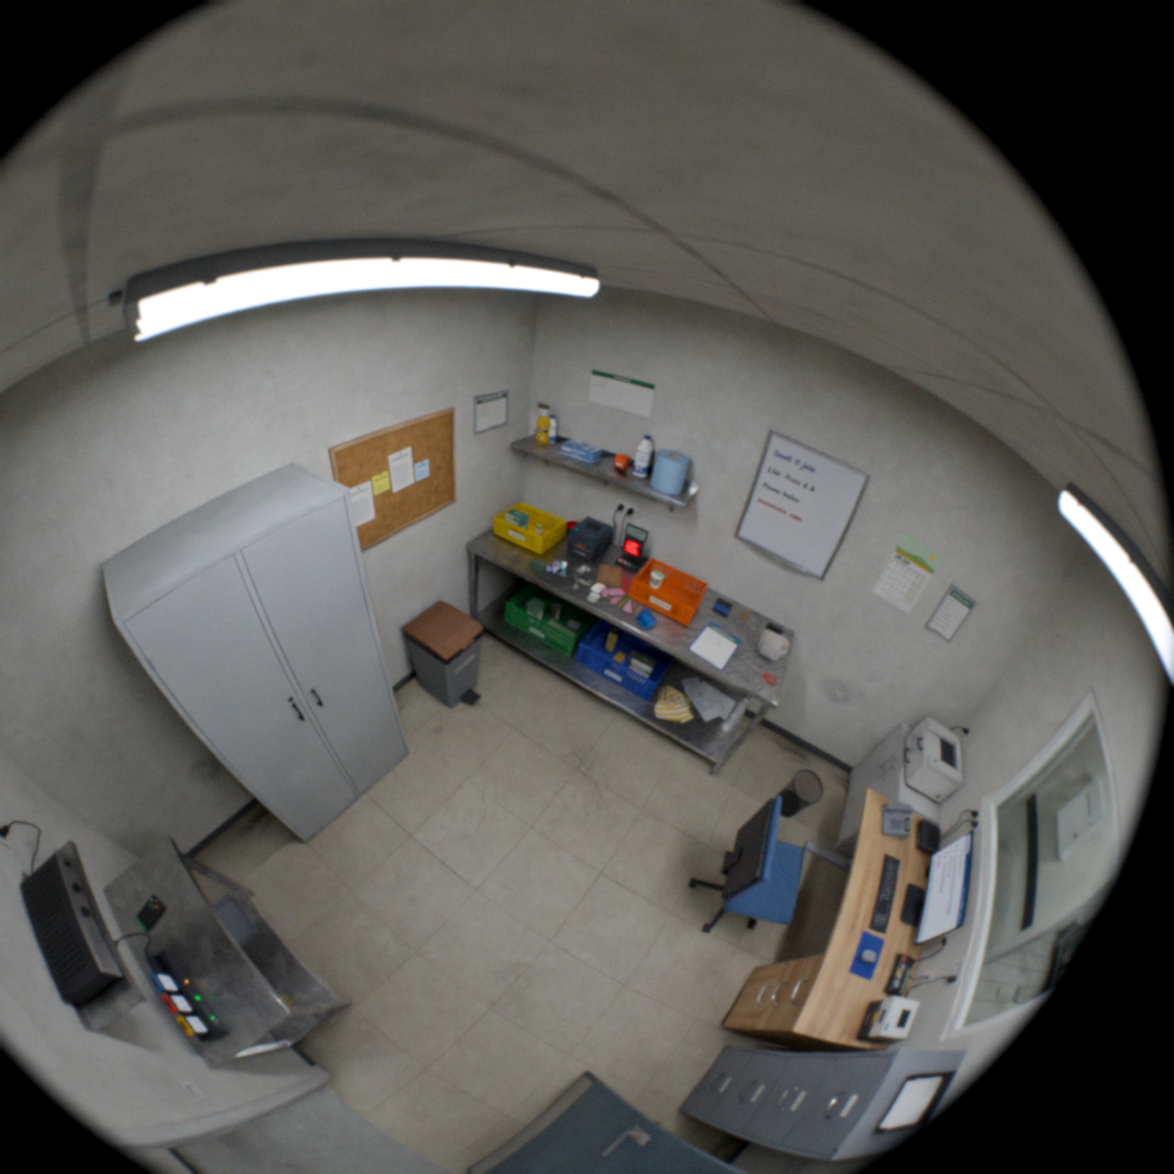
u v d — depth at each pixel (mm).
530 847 2157
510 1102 976
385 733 2247
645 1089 977
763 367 1667
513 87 85
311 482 1413
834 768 2423
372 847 2093
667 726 2578
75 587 957
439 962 1615
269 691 1443
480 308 1934
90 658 1080
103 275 201
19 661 783
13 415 527
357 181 214
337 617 1598
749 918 1656
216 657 1187
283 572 1297
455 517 2652
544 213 367
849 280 269
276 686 1465
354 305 1401
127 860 1296
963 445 1069
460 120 122
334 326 1391
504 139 151
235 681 1289
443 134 141
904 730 1837
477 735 2730
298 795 1821
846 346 1164
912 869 1142
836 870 1816
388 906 1834
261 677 1386
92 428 817
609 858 2098
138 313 303
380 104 92
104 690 1165
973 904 624
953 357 299
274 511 1251
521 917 1836
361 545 2100
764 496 2028
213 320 992
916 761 1529
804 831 2086
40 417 625
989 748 1128
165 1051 401
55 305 187
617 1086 1019
